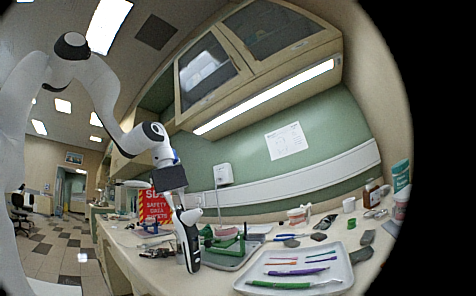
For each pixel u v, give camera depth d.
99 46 1.593
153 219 0.605
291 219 0.340
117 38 1.562
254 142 0.684
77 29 1.078
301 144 0.476
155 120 1.604
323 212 0.317
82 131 4.178
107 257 0.740
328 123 0.366
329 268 0.055
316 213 0.342
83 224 3.561
